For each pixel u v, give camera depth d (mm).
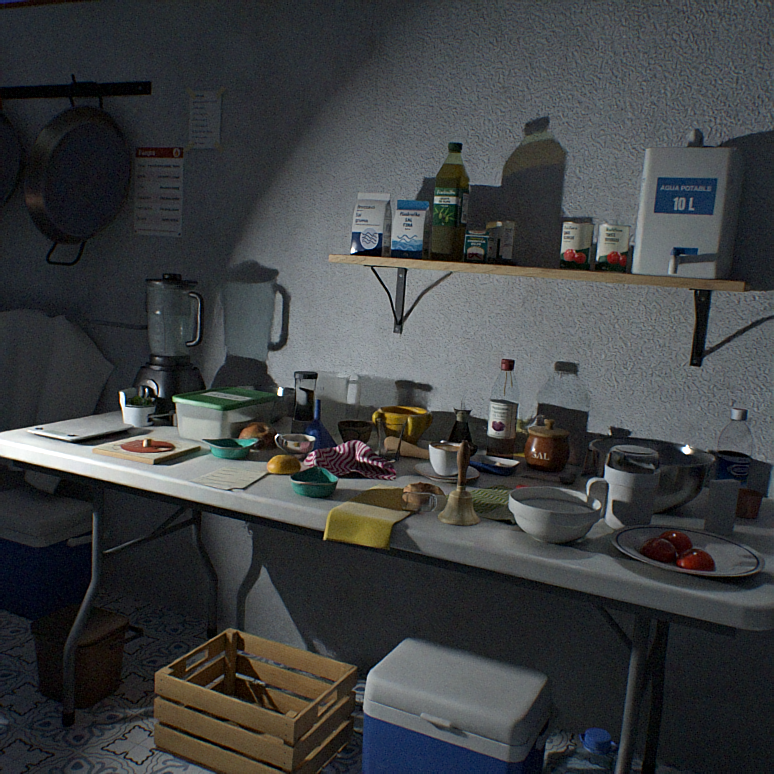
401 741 1789
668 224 1781
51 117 2845
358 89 2328
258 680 2429
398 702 1780
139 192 2710
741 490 1820
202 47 2541
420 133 2262
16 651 2503
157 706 2036
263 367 2577
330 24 2343
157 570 2867
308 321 2486
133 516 2888
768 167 1900
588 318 2119
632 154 2027
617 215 2059
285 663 2212
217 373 2657
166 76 2613
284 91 2433
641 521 1608
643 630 1545
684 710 2125
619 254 1921
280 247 2500
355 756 2093
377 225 2177
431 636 2424
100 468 1885
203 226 2616
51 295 2940
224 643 2264
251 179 2518
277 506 1681
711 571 1410
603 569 1417
